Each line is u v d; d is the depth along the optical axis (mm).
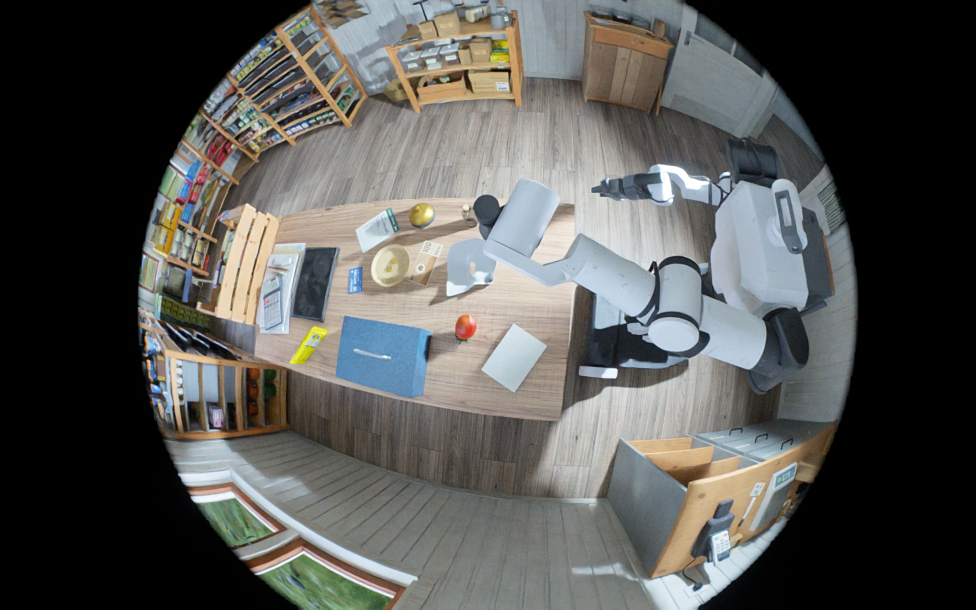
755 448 802
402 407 1652
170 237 1333
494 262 814
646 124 1832
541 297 817
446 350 820
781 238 277
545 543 959
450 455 1571
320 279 897
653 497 845
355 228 933
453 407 789
